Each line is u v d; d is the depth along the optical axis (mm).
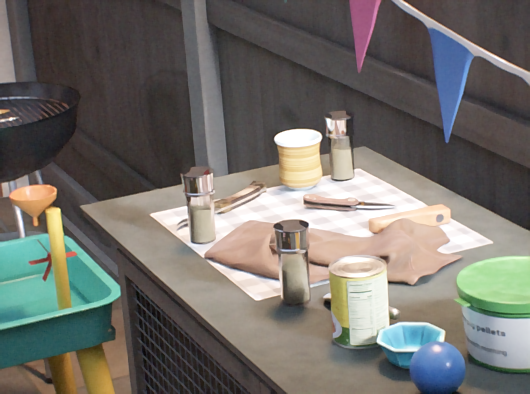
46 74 5249
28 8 5289
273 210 2520
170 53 4038
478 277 1935
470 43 2411
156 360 2540
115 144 4659
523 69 2483
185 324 2320
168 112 4145
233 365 2156
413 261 2251
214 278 2260
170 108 4124
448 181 2787
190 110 3984
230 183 2672
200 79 3723
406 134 2903
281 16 3327
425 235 2341
